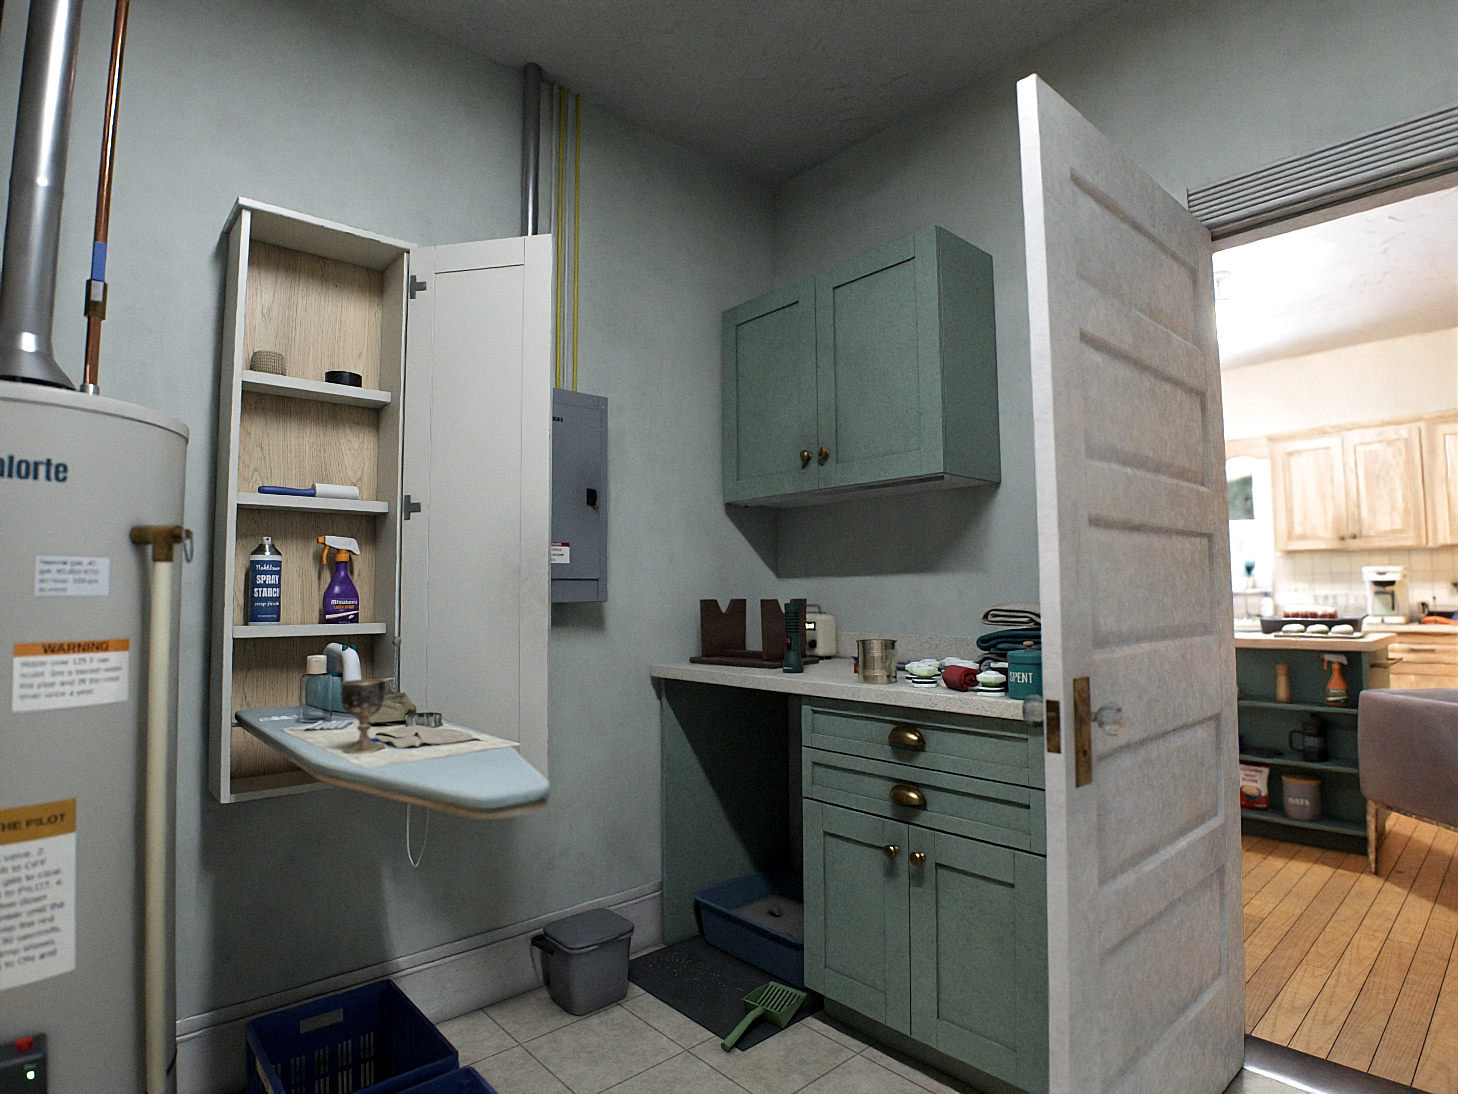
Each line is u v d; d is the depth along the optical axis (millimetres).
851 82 2428
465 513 1833
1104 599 1369
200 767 1718
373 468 2005
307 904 1846
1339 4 1699
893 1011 1807
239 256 1678
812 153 2834
